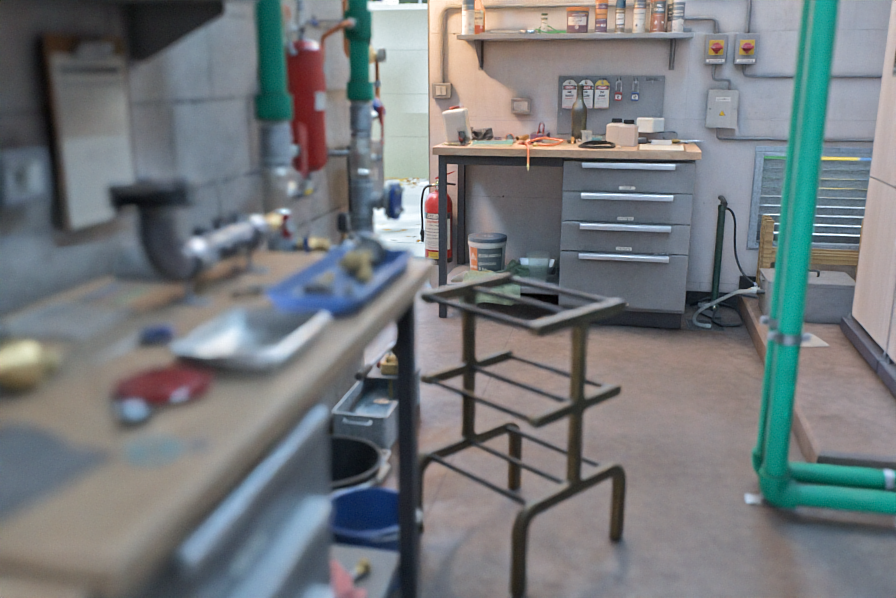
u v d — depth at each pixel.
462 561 2.279
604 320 4.398
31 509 0.780
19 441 0.883
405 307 1.750
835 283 4.016
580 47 4.559
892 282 3.296
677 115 4.546
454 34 4.684
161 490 0.815
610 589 2.156
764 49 4.378
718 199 4.614
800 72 2.313
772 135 4.475
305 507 1.208
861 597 2.119
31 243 1.456
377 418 2.867
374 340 1.540
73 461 0.868
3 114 1.374
